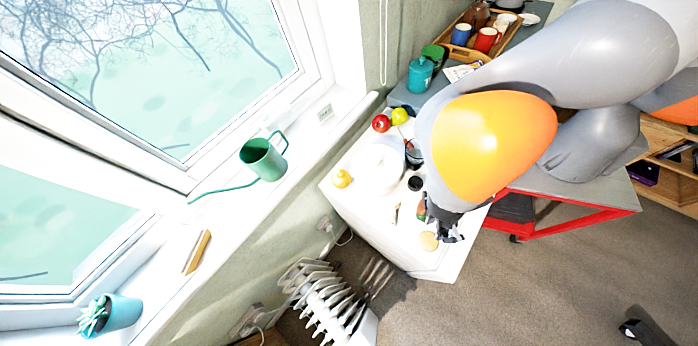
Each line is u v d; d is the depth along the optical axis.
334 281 1.025
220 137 0.546
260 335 1.008
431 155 0.254
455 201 0.284
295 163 0.619
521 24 0.976
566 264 1.116
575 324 0.972
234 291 0.670
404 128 0.770
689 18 0.146
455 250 0.528
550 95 0.239
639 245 1.099
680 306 0.924
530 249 1.186
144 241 0.489
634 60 0.167
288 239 0.809
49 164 0.299
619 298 0.993
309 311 0.719
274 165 0.547
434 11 0.861
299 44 0.590
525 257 1.168
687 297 0.936
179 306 0.450
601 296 1.012
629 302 0.976
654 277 1.009
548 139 0.186
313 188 0.769
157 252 0.526
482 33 0.873
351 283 1.234
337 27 0.584
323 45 0.656
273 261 0.796
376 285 1.209
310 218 0.881
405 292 1.168
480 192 0.240
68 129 0.305
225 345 0.811
